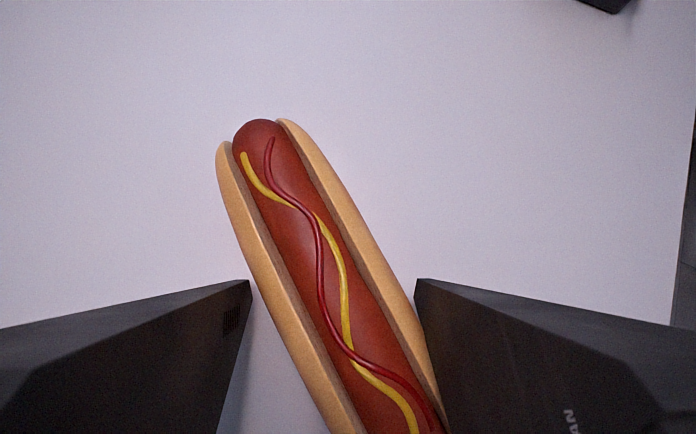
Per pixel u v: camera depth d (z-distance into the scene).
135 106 0.157
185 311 0.070
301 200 0.117
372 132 0.162
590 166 0.165
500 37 0.184
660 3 0.200
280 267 0.116
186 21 0.172
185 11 0.174
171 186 0.147
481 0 0.190
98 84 0.158
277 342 0.133
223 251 0.141
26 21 0.165
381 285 0.111
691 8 0.200
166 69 0.163
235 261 0.140
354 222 0.118
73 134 0.151
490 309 0.066
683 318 1.076
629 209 0.160
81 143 0.150
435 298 0.102
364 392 0.104
